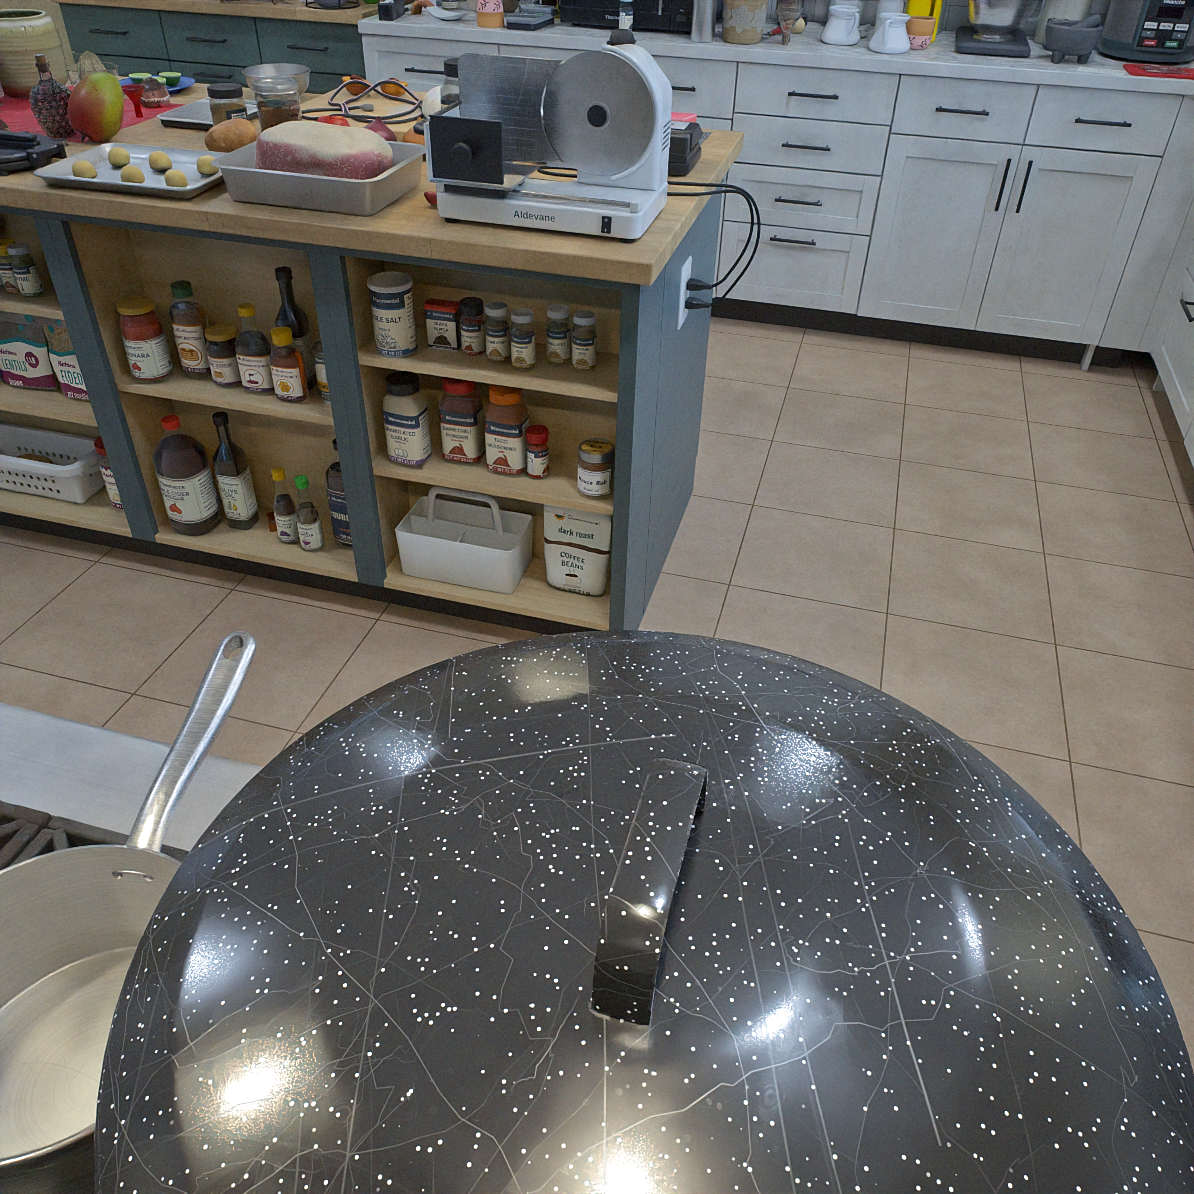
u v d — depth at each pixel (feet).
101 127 6.688
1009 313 11.116
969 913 1.053
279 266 6.713
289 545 7.611
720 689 1.331
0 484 8.085
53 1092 1.762
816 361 11.388
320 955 0.999
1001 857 1.137
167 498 7.483
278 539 7.671
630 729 1.241
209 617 7.545
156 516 7.725
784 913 1.021
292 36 12.043
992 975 0.999
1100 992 1.021
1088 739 6.720
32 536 8.334
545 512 6.964
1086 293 10.779
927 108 10.156
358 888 1.057
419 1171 0.840
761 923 1.010
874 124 10.431
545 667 1.382
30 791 2.369
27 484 7.995
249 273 6.808
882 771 1.217
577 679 1.346
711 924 1.006
